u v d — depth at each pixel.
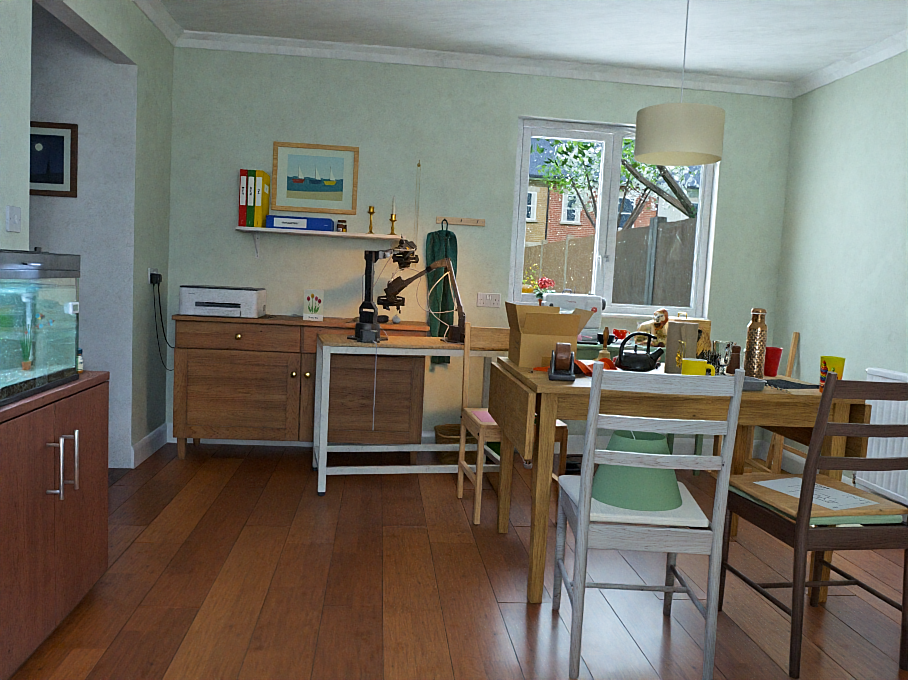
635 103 4.416
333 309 4.348
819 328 4.151
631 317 4.502
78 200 3.568
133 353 3.684
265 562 2.632
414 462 4.069
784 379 2.813
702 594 2.549
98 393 2.230
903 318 3.476
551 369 2.435
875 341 3.670
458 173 4.347
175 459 3.941
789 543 2.058
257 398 3.929
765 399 2.392
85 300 3.615
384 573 2.594
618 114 4.412
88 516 2.187
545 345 2.760
